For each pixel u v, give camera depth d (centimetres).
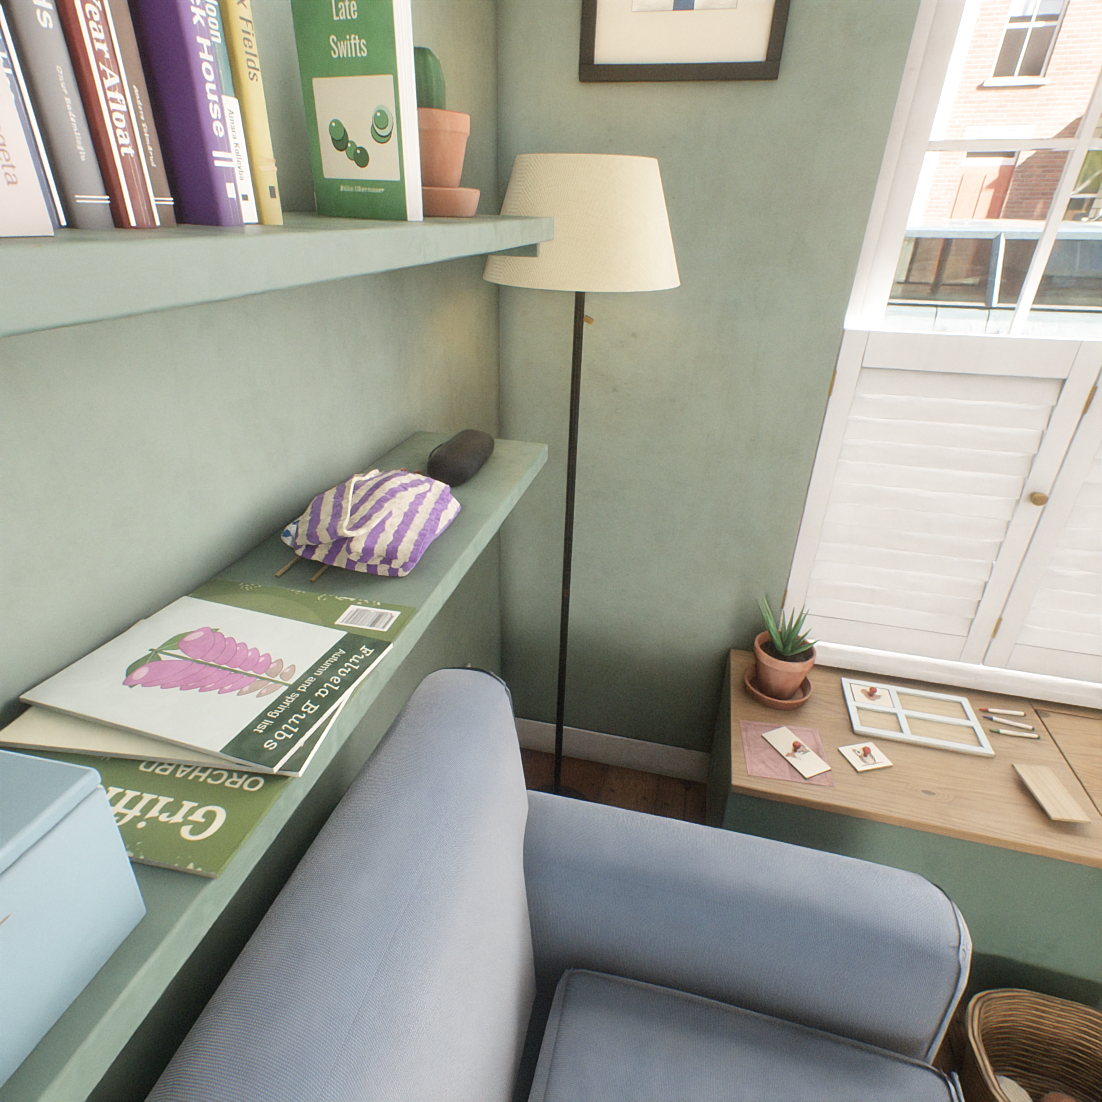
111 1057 32.6
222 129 38.5
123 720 47.2
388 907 65.4
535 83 128.0
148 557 59.8
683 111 124.6
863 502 148.4
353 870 66.7
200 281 31.2
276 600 63.3
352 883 65.5
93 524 54.0
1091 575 145.4
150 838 40.0
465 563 74.4
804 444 145.2
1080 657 152.4
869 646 162.7
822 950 94.2
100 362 52.8
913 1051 98.6
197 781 43.8
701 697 179.7
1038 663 155.2
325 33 58.1
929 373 135.6
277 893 88.8
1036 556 145.0
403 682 121.1
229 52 39.9
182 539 63.5
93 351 52.1
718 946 97.6
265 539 75.8
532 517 167.8
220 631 56.9
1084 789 133.6
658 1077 90.2
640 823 104.4
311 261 39.3
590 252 102.3
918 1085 91.3
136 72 33.9
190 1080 51.9
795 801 128.9
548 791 184.4
